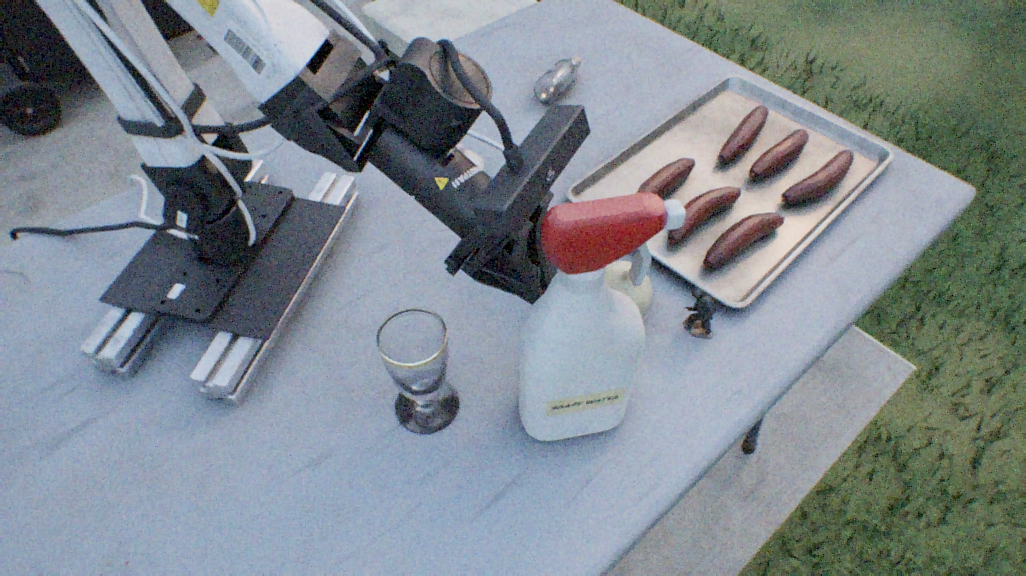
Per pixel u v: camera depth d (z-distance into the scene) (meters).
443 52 0.469
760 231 0.759
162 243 0.715
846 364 1.547
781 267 0.733
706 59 1.028
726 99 0.959
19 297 0.726
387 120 0.497
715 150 0.886
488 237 0.519
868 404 1.480
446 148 0.498
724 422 0.633
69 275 0.747
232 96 2.208
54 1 0.465
